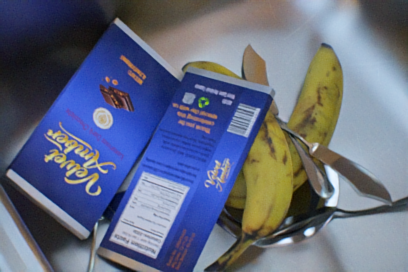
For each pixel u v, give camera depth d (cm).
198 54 84.5
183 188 73.1
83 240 75.0
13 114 78.0
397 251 77.6
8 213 55.2
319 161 79.1
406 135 82.9
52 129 73.4
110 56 77.7
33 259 54.0
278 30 86.9
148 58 79.7
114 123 76.5
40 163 72.2
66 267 73.4
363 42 86.2
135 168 78.7
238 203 76.5
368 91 84.7
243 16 86.6
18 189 71.5
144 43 79.9
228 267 75.5
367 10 86.0
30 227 74.1
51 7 73.5
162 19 82.9
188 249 70.7
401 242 78.0
